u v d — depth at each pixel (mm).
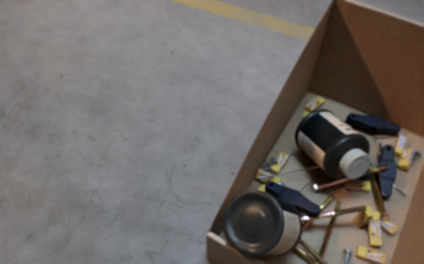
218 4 1041
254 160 668
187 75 892
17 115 822
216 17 1011
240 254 551
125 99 850
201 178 739
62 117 820
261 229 533
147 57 924
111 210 701
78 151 772
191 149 777
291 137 792
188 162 759
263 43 956
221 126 810
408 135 797
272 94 861
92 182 733
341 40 733
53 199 712
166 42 955
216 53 934
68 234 674
